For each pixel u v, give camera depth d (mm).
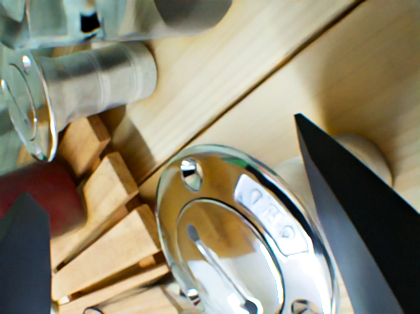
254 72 187
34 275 89
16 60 195
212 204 114
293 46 164
